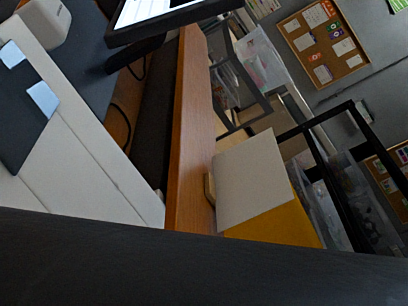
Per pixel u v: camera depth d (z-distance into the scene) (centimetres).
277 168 71.5
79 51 84.5
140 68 127.8
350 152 283.9
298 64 631.0
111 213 37.7
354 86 629.9
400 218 681.6
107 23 106.8
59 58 76.0
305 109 643.2
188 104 95.4
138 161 85.9
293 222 169.4
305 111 644.1
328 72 627.3
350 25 605.4
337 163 259.9
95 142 42.1
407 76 615.7
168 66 124.4
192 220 63.9
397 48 606.1
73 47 83.2
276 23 617.9
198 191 72.3
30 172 31.8
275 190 67.4
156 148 86.1
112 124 92.8
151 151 86.3
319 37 614.6
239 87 652.8
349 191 250.7
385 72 618.1
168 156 80.5
